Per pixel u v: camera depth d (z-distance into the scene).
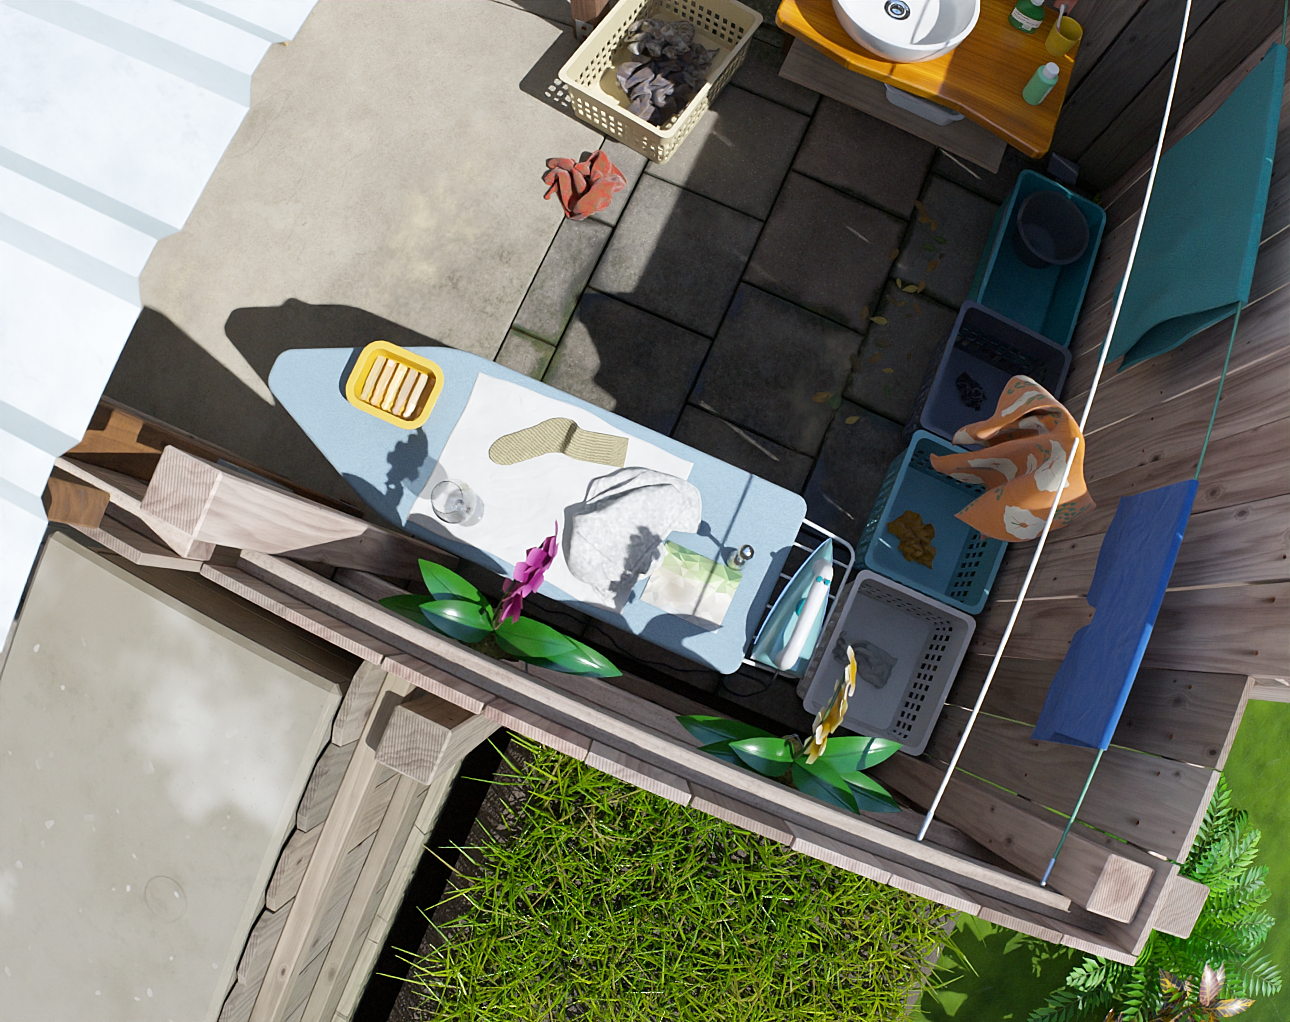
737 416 2.966
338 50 3.091
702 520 2.050
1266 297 1.640
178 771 1.304
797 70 2.686
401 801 1.982
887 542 2.924
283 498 1.391
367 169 3.043
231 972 1.284
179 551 1.248
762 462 2.952
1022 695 2.145
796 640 1.900
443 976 2.499
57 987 1.262
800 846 1.267
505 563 2.038
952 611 2.590
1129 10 2.121
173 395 2.964
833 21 2.258
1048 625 2.169
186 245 3.016
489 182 3.038
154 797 1.299
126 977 1.268
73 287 0.789
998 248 2.748
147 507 1.153
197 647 1.323
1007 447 1.696
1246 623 1.349
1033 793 1.855
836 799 1.522
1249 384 1.612
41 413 0.785
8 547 0.778
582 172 2.992
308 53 3.091
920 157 3.060
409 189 3.036
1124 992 2.636
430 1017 2.485
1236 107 1.707
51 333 0.785
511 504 2.050
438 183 3.038
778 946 2.426
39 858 1.285
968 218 3.039
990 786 2.087
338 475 2.940
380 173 3.042
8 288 0.771
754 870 2.537
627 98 3.066
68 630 1.323
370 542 1.929
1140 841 1.382
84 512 0.917
